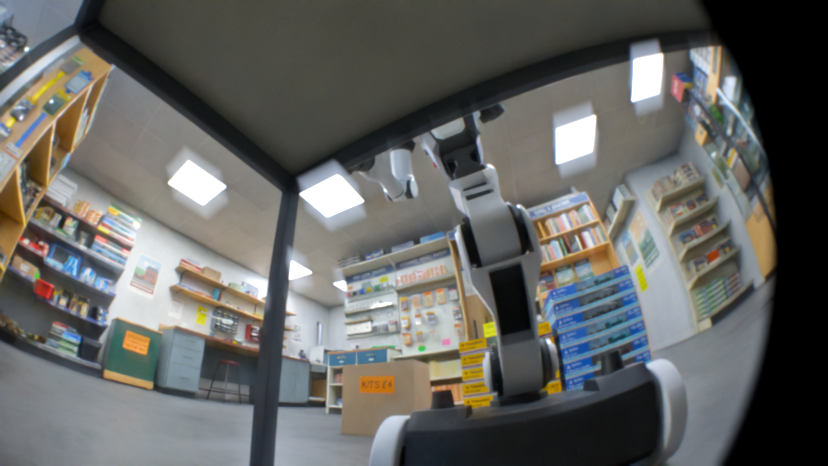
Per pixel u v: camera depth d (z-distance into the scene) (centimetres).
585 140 190.2
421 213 334.1
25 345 142.7
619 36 19.2
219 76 44.9
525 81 34.9
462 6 29.6
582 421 21.9
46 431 31.8
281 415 238.4
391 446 38.5
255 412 41.7
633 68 94.8
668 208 130.2
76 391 93.3
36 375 80.6
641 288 208.4
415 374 133.8
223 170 283.2
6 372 53.1
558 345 94.5
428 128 47.7
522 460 25.2
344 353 326.3
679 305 112.5
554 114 178.4
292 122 55.3
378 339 352.8
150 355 261.7
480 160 91.2
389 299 367.5
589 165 216.6
